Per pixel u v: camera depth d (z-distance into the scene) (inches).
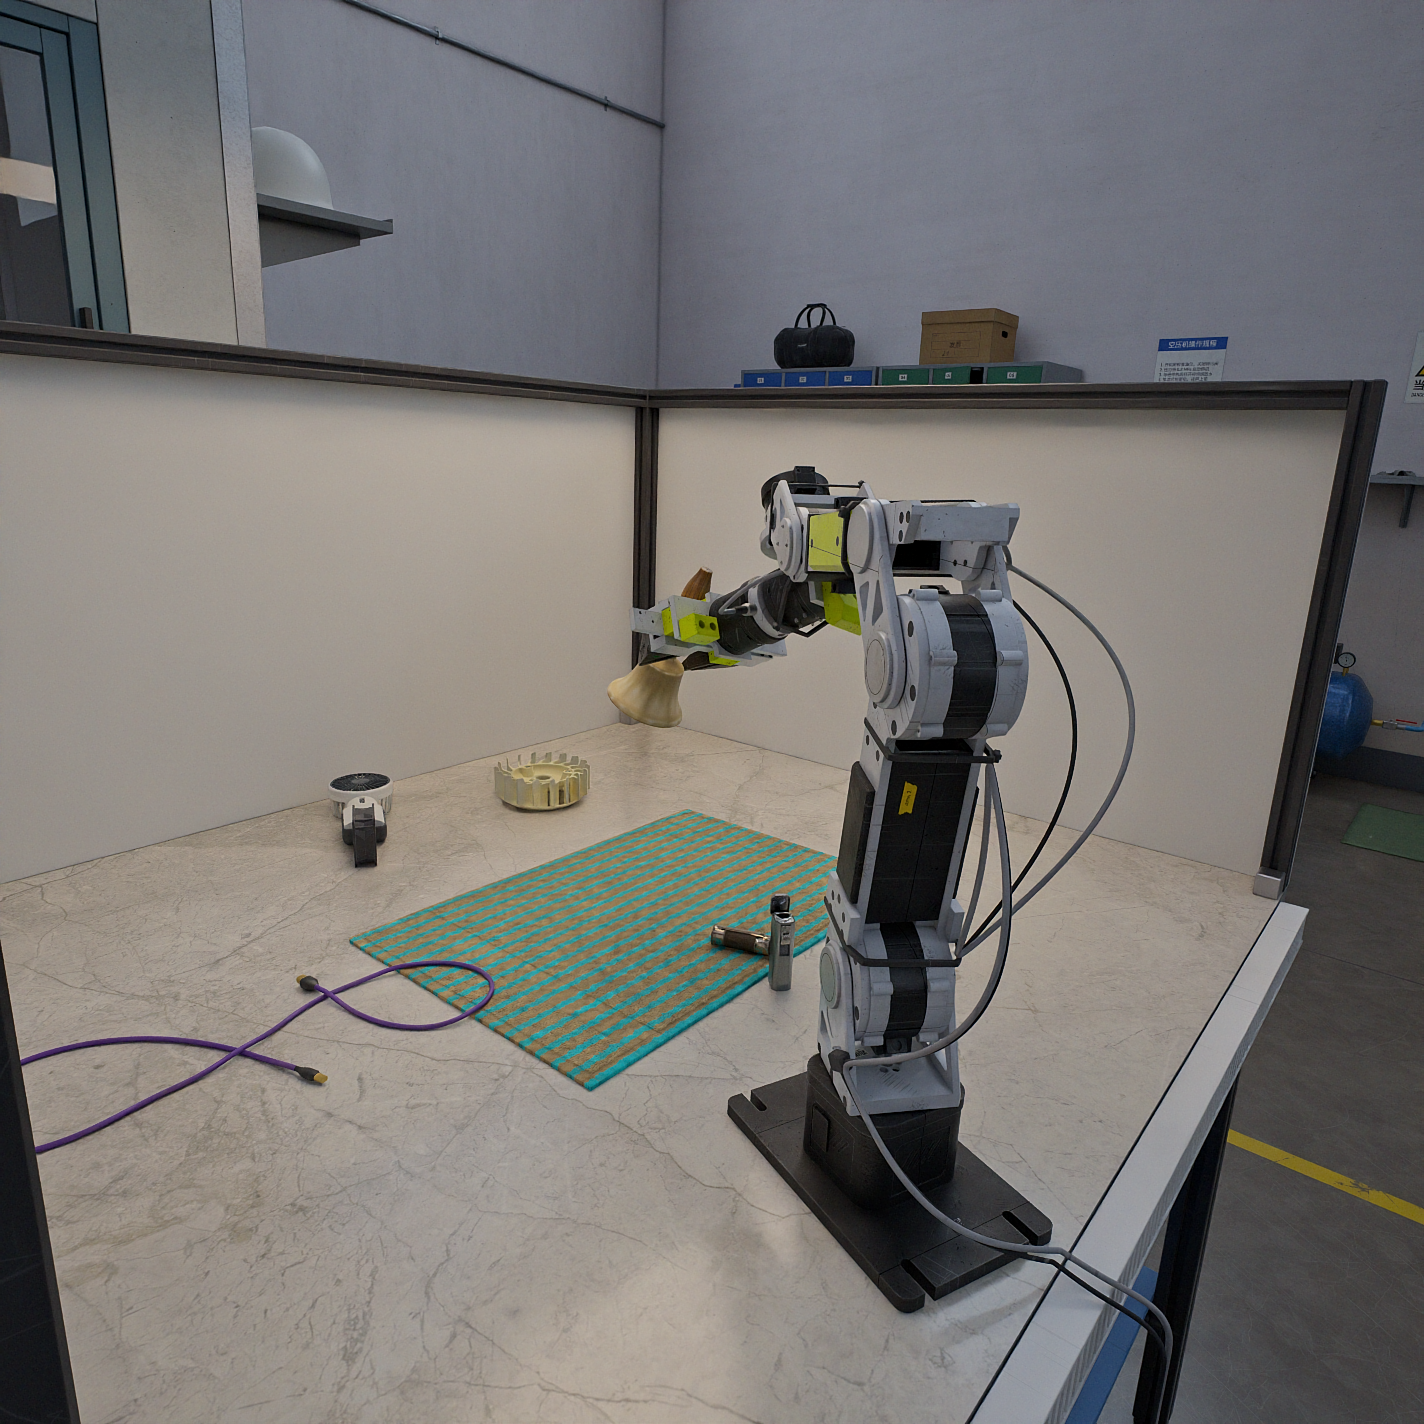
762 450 61.84
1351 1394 57.71
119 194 61.45
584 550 65.19
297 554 49.83
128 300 62.96
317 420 49.33
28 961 36.24
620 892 43.40
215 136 64.99
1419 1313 63.50
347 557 52.01
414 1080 30.33
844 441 58.07
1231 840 48.43
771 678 64.55
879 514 22.48
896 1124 24.62
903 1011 24.75
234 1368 20.72
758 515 62.91
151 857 45.52
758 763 62.79
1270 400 43.11
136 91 61.10
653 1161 27.25
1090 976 38.05
